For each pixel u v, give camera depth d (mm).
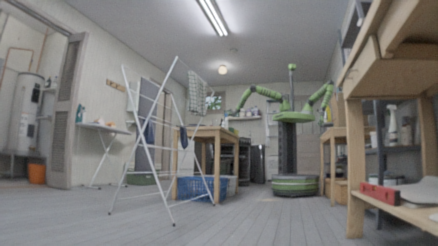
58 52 3371
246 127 6272
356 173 1198
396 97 1167
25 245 798
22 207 1390
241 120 6337
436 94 1073
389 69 832
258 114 6022
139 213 1827
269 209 2181
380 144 1307
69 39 2911
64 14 2781
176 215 1859
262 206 2350
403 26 527
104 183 3590
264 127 6155
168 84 5875
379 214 1233
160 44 4299
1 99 2783
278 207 2272
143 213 1841
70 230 1134
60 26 2729
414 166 1383
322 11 3144
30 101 2902
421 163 1285
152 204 2285
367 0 1470
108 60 3781
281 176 2975
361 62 895
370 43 758
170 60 5023
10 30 2852
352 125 1248
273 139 6045
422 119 1137
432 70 783
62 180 2545
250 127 6246
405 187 988
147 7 3158
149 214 1824
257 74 5782
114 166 3867
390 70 841
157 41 4182
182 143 2259
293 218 1768
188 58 4931
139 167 2039
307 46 4250
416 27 655
